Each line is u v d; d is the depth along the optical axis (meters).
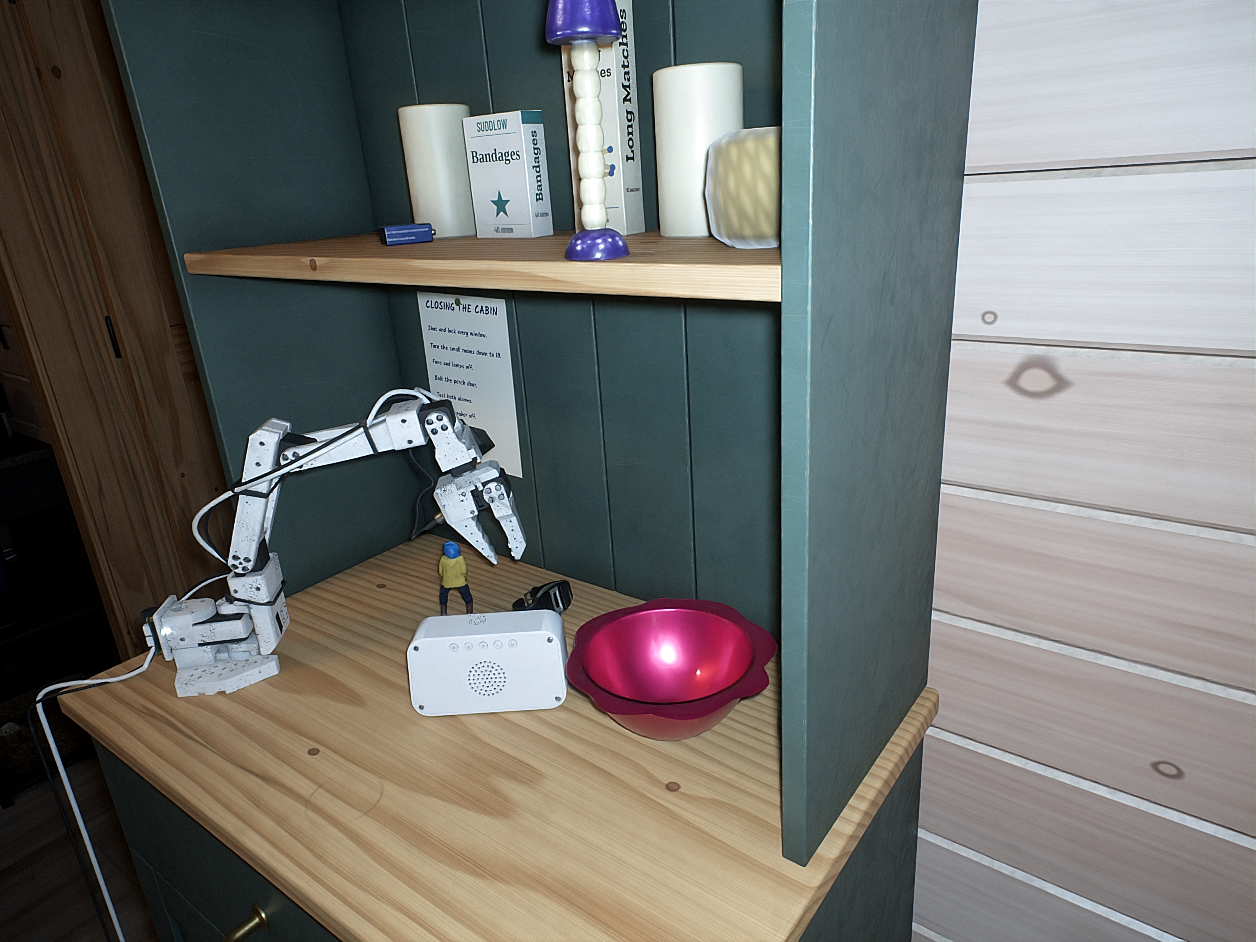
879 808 0.680
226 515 2.195
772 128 0.504
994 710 0.713
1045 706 0.684
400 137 0.918
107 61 1.825
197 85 0.813
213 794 0.669
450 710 0.741
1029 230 0.582
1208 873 0.648
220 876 0.725
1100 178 0.548
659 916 0.533
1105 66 0.528
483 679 0.735
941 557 0.698
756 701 0.734
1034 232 0.580
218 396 0.876
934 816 0.785
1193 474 0.568
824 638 0.521
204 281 0.846
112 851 1.848
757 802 0.620
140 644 2.104
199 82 0.814
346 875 0.581
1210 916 0.658
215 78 0.825
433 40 0.844
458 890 0.562
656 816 0.613
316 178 0.925
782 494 0.476
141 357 1.956
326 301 0.958
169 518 2.091
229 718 0.764
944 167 0.556
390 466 1.067
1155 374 0.563
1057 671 0.669
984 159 0.585
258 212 0.879
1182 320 0.545
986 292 0.611
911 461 0.604
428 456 1.073
